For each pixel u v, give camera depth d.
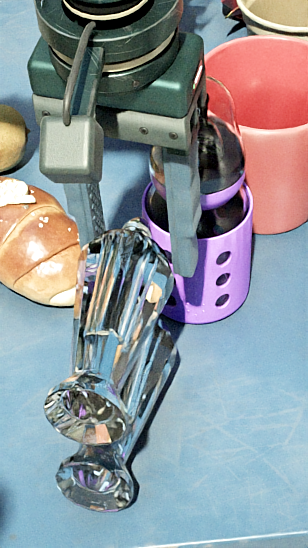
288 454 0.671
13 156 0.841
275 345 0.731
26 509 0.649
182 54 0.547
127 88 0.532
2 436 0.686
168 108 0.544
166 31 0.519
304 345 0.731
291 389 0.706
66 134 0.484
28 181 0.851
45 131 0.486
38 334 0.743
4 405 0.702
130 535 0.635
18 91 0.932
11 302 0.764
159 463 0.669
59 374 0.719
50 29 0.516
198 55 0.551
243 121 0.833
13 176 0.856
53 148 0.484
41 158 0.485
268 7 0.906
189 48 0.549
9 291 0.771
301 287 0.767
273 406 0.697
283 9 0.911
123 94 0.538
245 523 0.639
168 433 0.684
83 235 0.654
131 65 0.524
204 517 0.642
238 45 0.799
